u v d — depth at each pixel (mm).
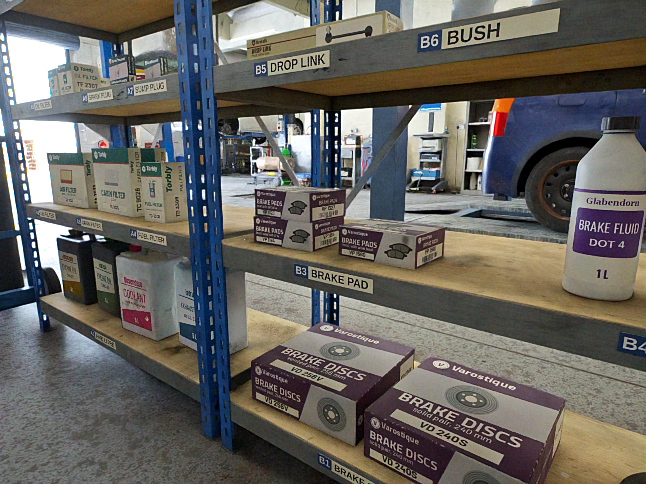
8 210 1832
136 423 1126
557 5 470
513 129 2973
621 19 438
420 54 573
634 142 527
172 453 1014
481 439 706
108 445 1042
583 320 507
